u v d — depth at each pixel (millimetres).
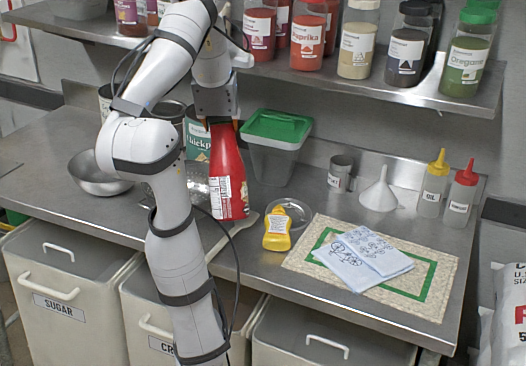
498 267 1695
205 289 933
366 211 1624
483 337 1631
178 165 808
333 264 1395
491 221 1696
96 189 1579
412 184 1720
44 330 1860
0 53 2177
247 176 1765
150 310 1577
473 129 1588
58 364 1932
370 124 1705
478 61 1280
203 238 1490
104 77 2045
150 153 757
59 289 1708
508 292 1468
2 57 2183
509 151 1579
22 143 1890
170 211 821
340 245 1466
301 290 1335
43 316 1820
